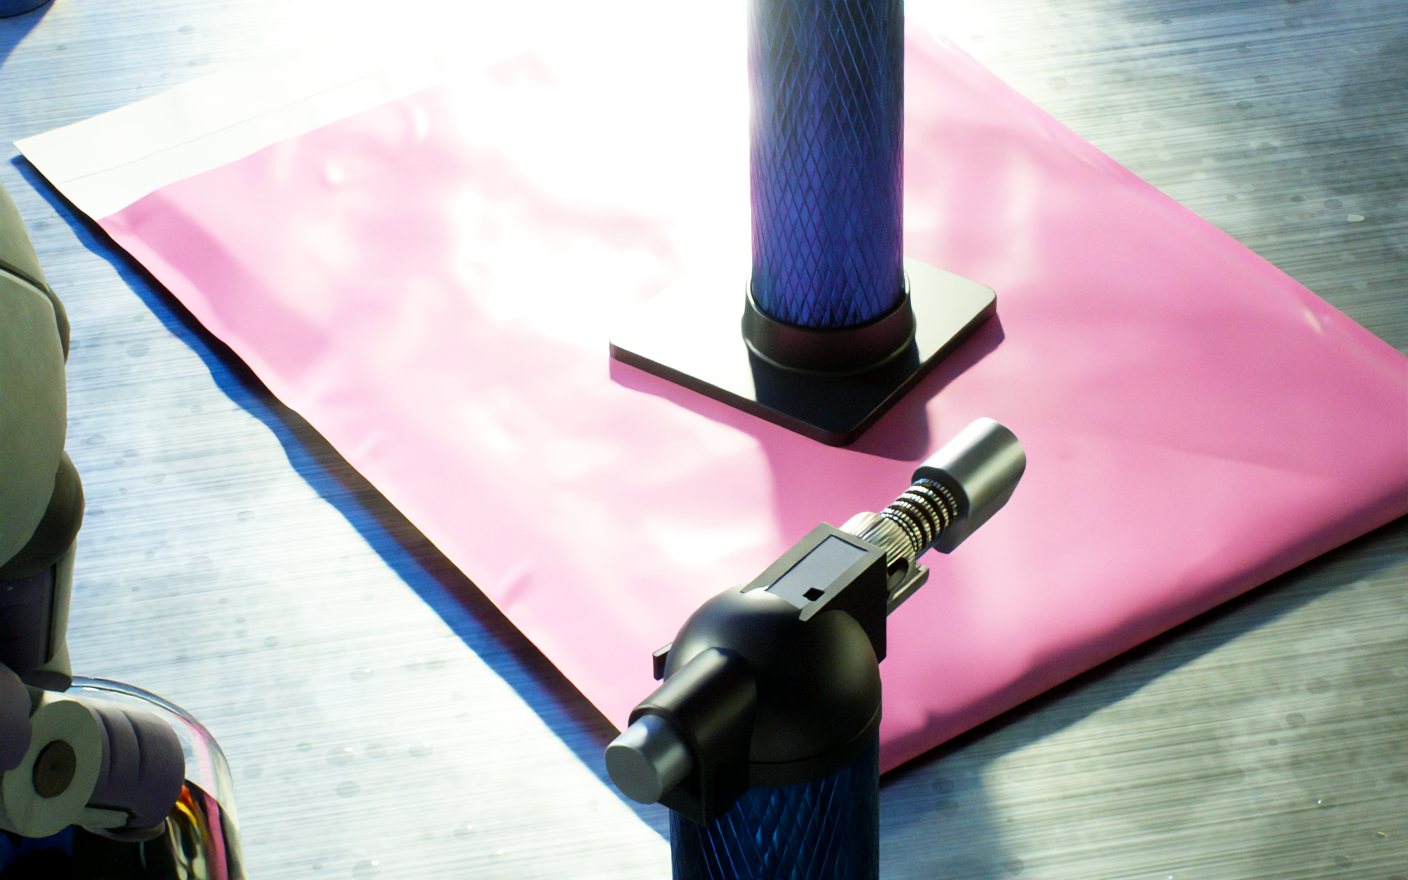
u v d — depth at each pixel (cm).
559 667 87.6
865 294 94.3
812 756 66.1
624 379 96.0
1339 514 91.3
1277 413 94.4
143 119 107.6
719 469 93.0
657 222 101.6
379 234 101.8
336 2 112.5
